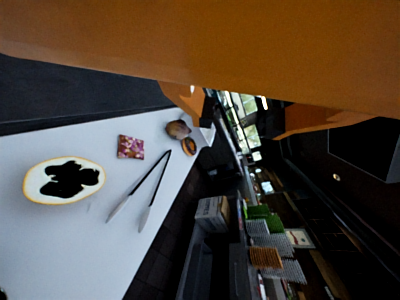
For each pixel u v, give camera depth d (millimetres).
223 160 2150
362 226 2034
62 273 124
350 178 2116
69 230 138
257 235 1027
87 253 145
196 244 1157
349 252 2194
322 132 2389
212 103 65
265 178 6272
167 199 295
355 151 1529
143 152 265
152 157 297
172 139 412
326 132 2280
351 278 1954
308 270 2270
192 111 56
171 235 1230
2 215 106
